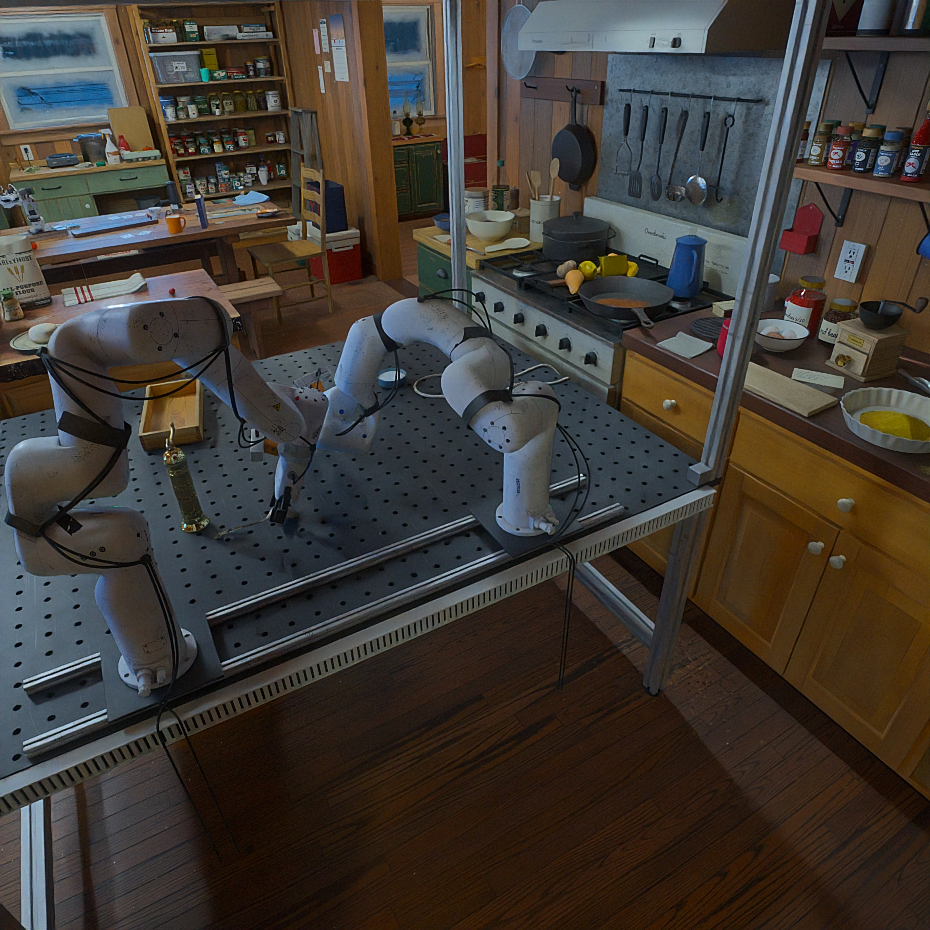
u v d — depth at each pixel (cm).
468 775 178.9
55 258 356.1
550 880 155.9
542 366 206.5
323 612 121.0
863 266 195.7
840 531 157.5
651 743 185.4
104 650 111.1
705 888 153.2
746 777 176.0
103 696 106.3
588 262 238.9
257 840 165.3
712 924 146.9
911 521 141.0
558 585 239.4
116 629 98.7
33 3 144.3
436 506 147.1
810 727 188.0
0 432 180.3
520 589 130.5
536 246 286.5
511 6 300.0
